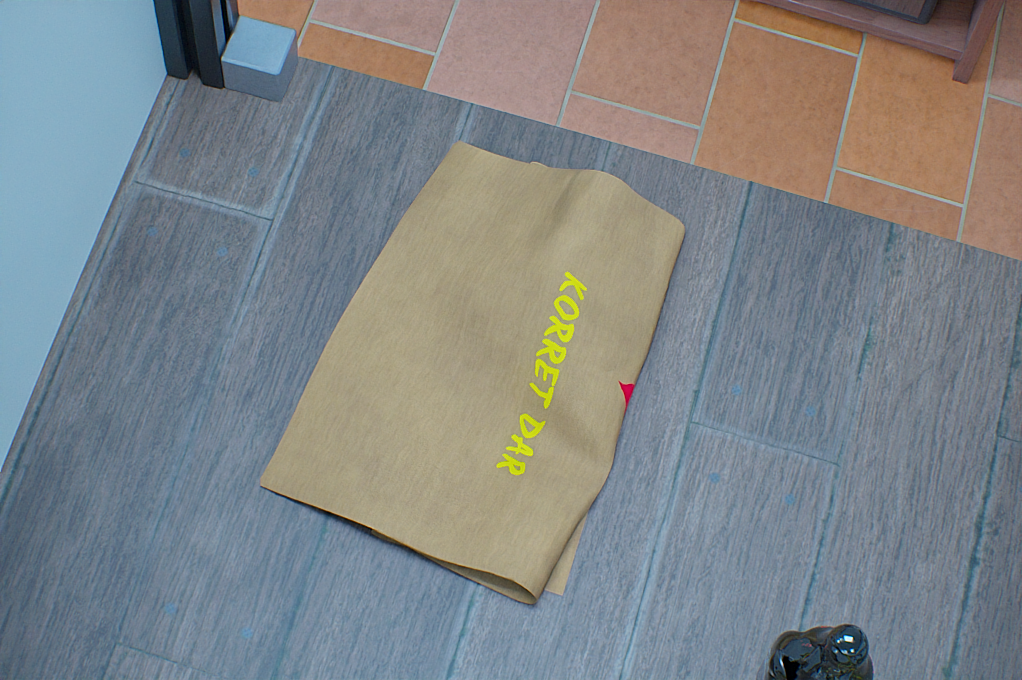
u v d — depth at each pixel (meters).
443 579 1.125
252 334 1.184
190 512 1.134
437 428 1.152
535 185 1.205
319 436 1.148
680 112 2.102
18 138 1.013
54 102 1.054
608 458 1.150
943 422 1.182
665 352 1.192
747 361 1.193
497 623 1.116
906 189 2.079
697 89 2.116
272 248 1.209
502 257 1.184
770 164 2.081
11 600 1.106
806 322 1.206
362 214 1.222
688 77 2.121
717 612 1.125
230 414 1.161
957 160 2.096
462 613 1.117
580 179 1.178
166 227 1.211
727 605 1.127
